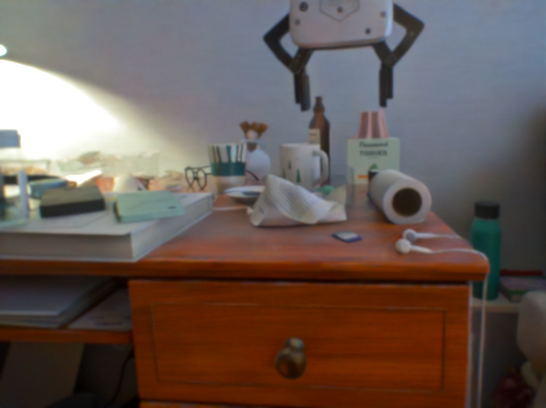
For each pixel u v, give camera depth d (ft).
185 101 3.542
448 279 1.167
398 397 1.253
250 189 2.307
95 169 3.721
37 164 3.769
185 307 1.275
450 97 3.326
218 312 1.267
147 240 1.301
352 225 1.584
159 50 3.495
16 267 1.282
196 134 3.578
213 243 1.381
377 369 1.245
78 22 3.525
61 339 1.420
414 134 3.399
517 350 3.031
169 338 1.298
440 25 3.248
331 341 1.245
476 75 3.280
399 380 1.244
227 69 3.464
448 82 3.309
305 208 1.584
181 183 2.896
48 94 3.653
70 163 3.735
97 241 1.223
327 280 1.244
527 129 3.307
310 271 1.189
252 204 2.056
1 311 1.450
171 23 3.449
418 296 1.197
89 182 2.288
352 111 3.418
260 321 1.258
